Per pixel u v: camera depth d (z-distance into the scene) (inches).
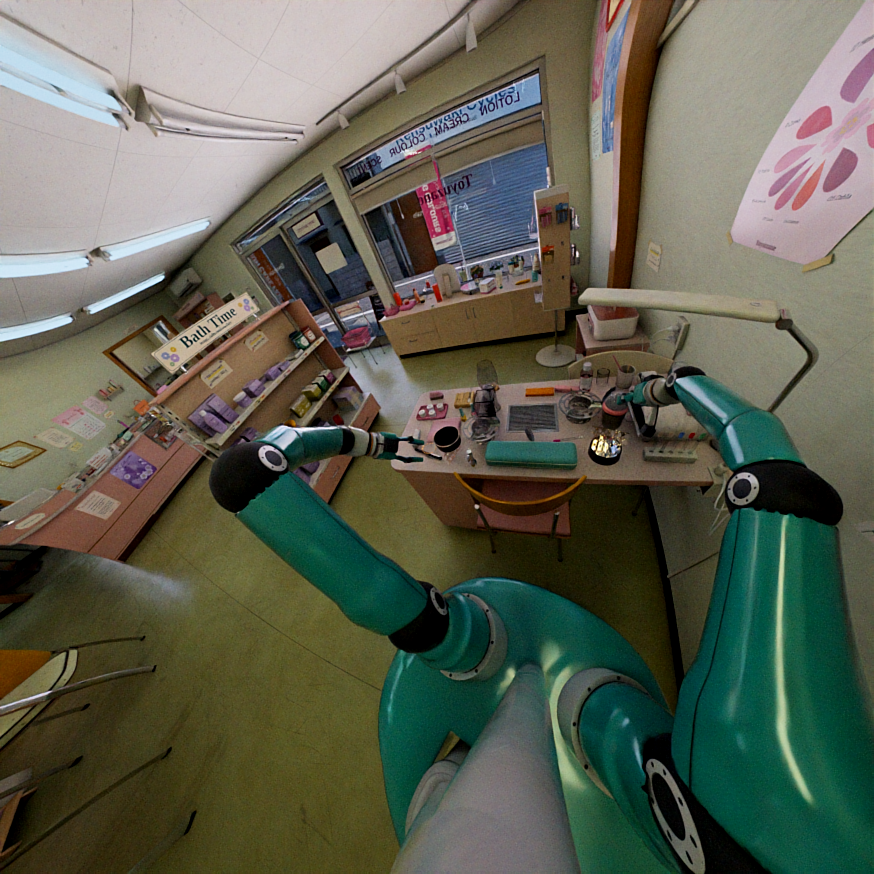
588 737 10.01
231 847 29.38
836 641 5.61
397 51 46.48
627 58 27.17
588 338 51.22
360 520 68.94
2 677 38.43
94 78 29.29
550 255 61.82
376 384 121.49
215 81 35.68
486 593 19.64
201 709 43.13
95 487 84.81
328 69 43.84
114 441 126.38
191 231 87.69
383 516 67.49
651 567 40.09
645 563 40.90
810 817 4.98
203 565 75.24
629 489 51.05
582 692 12.12
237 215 104.58
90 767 41.98
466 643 14.13
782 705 5.59
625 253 47.26
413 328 114.51
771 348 17.52
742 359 21.33
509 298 92.97
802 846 5.00
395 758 13.40
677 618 31.72
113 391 127.54
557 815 2.35
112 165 40.62
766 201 16.01
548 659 15.28
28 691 41.84
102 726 46.47
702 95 20.82
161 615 64.93
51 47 26.83
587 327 54.17
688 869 5.90
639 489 50.24
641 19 24.98
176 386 45.49
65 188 40.73
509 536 53.30
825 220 12.86
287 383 75.66
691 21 22.09
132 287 105.92
